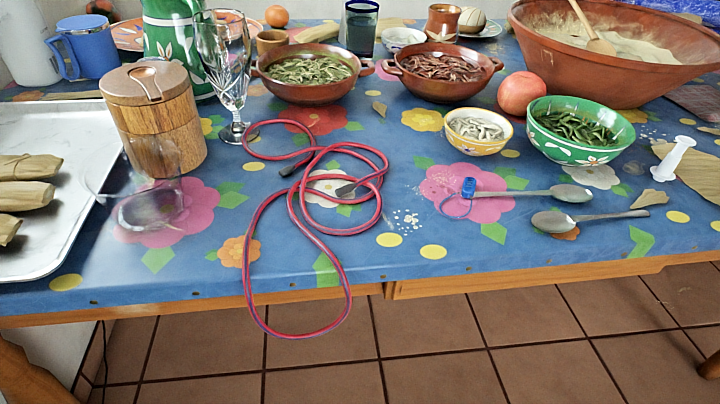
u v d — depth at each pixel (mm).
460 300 1316
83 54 738
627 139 588
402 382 1102
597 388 1111
